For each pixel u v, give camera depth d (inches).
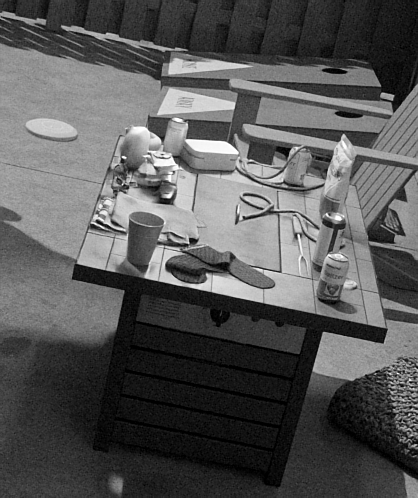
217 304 126.03
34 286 174.63
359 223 153.60
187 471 139.81
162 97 259.38
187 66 283.98
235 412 137.53
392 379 158.65
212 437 144.23
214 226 142.10
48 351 158.35
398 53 309.77
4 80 261.39
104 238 132.40
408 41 310.17
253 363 135.27
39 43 294.66
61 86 265.96
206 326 133.71
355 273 138.41
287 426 137.83
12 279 175.15
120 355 135.17
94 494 131.79
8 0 308.96
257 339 134.12
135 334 134.37
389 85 314.44
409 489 146.15
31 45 291.52
